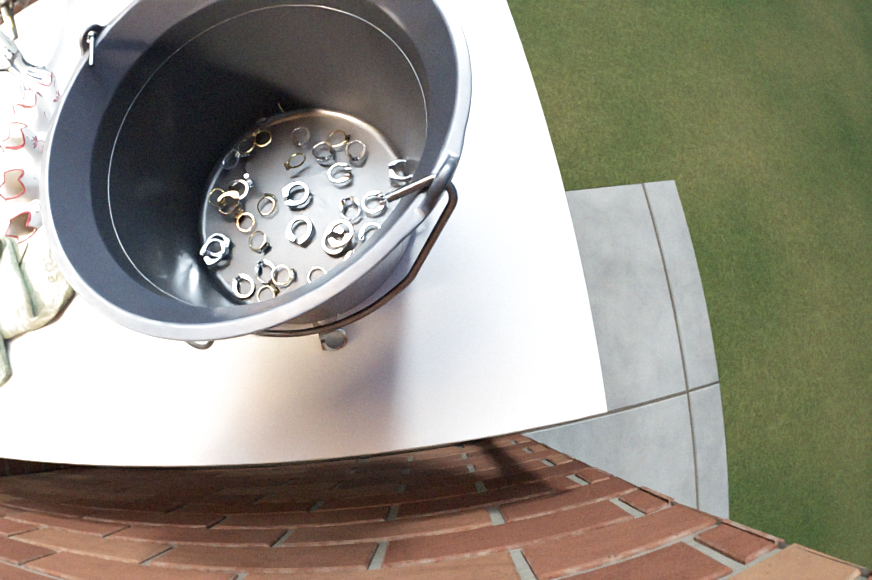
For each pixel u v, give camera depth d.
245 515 0.597
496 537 0.401
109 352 0.476
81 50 0.291
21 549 0.326
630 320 1.244
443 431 0.454
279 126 0.521
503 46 0.540
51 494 0.681
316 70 0.457
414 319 0.477
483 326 0.474
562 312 0.474
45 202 0.269
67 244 0.269
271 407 0.462
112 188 0.346
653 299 1.254
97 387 0.468
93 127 0.318
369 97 0.468
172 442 0.455
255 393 0.465
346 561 0.385
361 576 0.343
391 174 0.490
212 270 0.487
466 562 0.348
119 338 0.479
